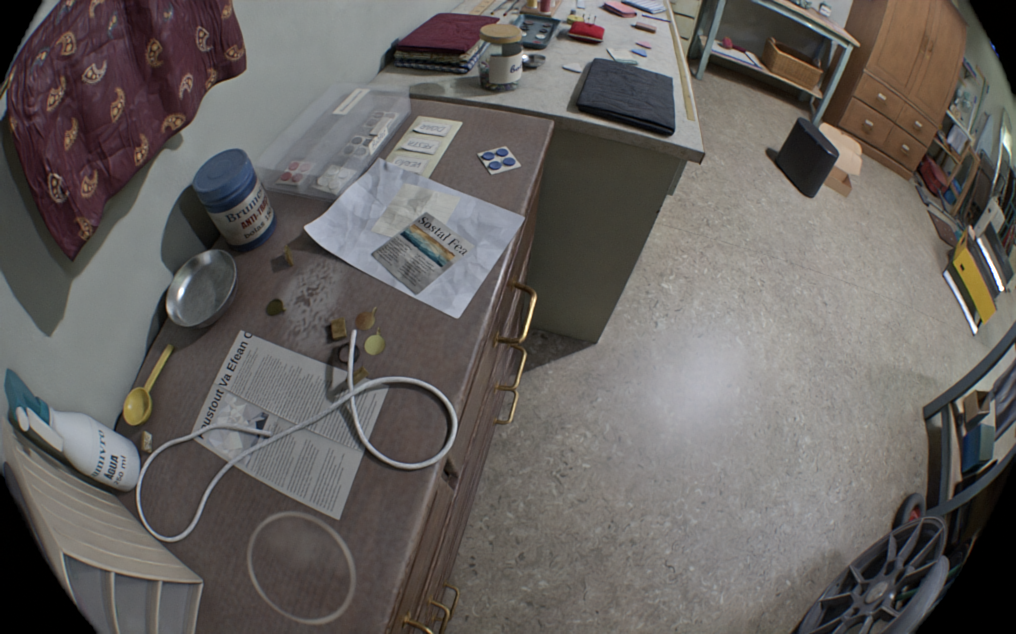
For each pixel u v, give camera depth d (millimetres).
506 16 946
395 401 336
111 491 234
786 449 1044
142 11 165
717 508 955
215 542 240
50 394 187
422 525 282
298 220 451
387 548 264
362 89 540
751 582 804
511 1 1034
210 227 436
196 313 363
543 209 863
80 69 129
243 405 319
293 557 248
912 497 780
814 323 1321
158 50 202
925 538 464
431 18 803
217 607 201
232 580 223
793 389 1165
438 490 359
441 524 436
